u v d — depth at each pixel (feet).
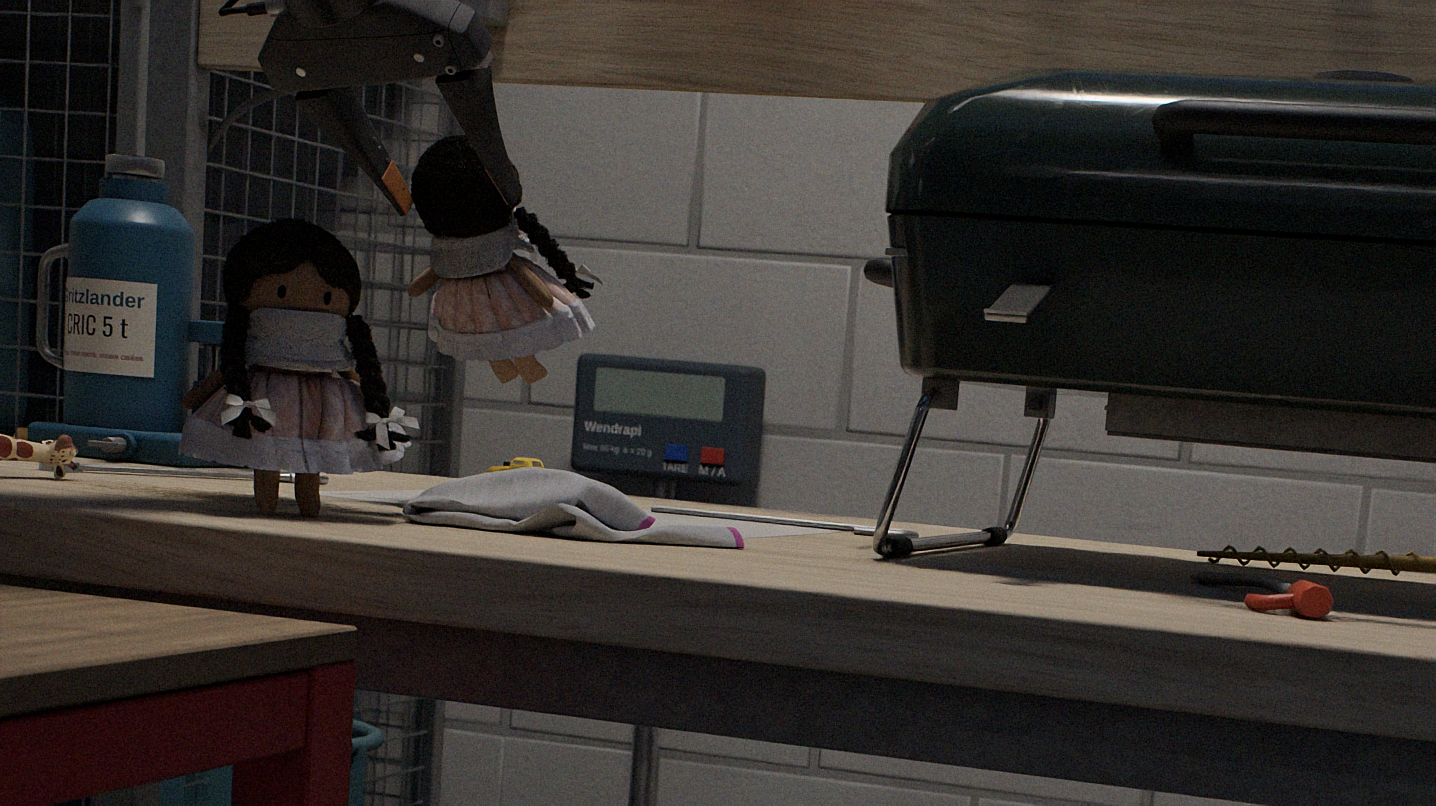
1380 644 3.317
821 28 5.540
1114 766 3.537
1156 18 5.313
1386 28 5.172
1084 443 9.861
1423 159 3.839
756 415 9.999
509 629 3.603
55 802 2.887
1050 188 4.010
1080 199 3.997
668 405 9.972
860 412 10.127
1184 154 3.945
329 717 3.494
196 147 6.074
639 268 10.340
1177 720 3.501
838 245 10.064
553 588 3.572
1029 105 4.039
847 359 10.122
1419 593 4.590
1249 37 5.259
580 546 3.925
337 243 4.024
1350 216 3.872
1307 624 3.569
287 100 10.738
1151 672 3.321
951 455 10.036
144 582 3.779
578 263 10.420
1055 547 5.143
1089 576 4.261
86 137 10.917
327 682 3.475
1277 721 3.280
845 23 5.522
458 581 3.617
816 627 3.457
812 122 10.032
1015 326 4.089
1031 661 3.369
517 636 3.797
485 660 3.819
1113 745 3.534
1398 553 9.546
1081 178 3.993
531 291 4.582
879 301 10.044
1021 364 4.103
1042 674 3.367
